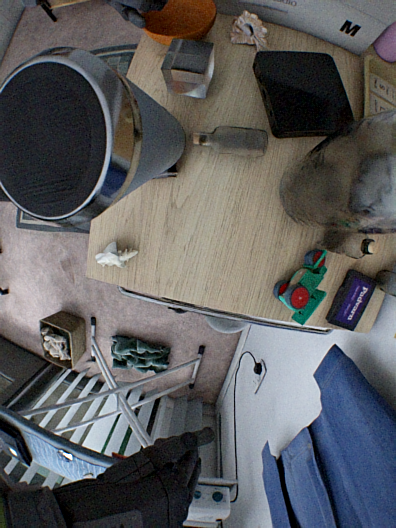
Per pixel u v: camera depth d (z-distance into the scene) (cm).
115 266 31.6
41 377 112.6
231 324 101.0
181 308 40.3
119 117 5.8
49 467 52.9
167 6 19.0
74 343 118.4
